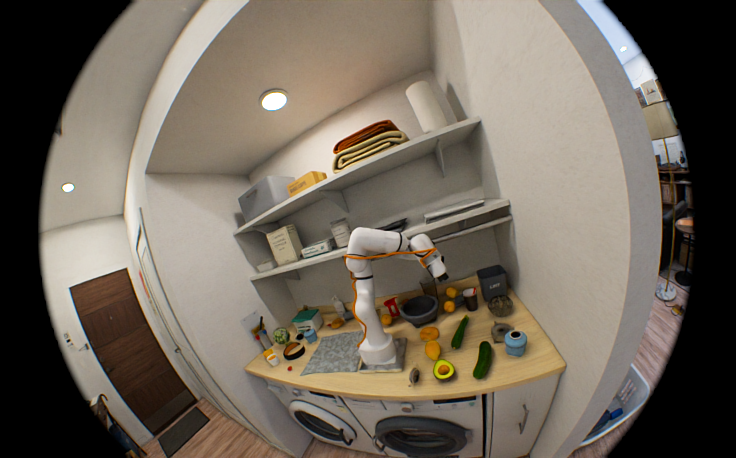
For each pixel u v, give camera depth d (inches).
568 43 3.98
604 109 4.25
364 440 28.59
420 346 27.24
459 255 38.00
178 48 14.27
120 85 12.48
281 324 48.65
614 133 4.26
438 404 19.81
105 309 31.97
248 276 44.34
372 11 15.63
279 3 10.92
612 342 5.65
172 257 27.44
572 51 4.11
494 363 17.93
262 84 22.69
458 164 34.49
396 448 23.53
